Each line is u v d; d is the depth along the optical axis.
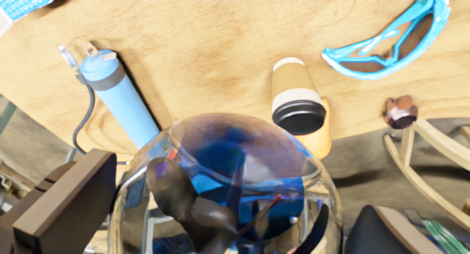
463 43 0.331
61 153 2.638
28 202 0.059
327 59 0.359
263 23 0.355
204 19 0.362
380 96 0.421
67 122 0.612
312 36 0.359
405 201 2.534
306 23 0.346
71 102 0.551
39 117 0.614
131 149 0.668
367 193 2.492
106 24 0.391
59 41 0.429
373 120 0.467
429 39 0.286
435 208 2.505
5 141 2.669
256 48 0.387
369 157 1.990
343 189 2.448
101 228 1.645
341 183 2.355
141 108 0.476
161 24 0.378
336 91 0.427
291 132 0.349
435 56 0.347
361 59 0.368
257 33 0.368
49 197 0.057
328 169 2.183
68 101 0.550
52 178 0.069
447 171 1.991
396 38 0.336
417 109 0.391
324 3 0.322
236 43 0.385
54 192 0.059
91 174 0.067
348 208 2.820
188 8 0.353
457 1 0.294
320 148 0.448
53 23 0.403
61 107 0.570
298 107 0.315
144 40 0.403
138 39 0.404
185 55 0.414
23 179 3.382
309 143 0.452
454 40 0.328
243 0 0.335
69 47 0.436
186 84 0.464
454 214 1.367
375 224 0.063
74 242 0.062
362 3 0.312
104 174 0.075
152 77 0.462
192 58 0.417
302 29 0.354
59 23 0.402
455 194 2.225
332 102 0.447
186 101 0.498
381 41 0.345
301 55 0.385
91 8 0.374
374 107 0.442
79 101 0.545
